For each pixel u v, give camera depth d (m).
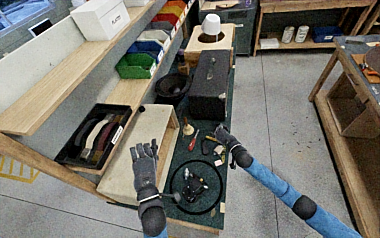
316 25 3.149
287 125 2.142
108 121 0.760
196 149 1.105
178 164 1.056
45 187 2.081
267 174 0.673
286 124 2.153
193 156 1.076
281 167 1.824
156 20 1.358
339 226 0.556
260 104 2.424
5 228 1.837
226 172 0.981
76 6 3.391
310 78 2.609
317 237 1.419
